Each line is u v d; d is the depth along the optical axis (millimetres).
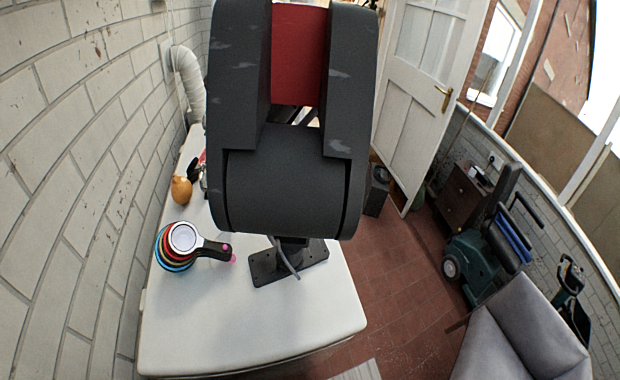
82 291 200
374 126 2024
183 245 362
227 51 80
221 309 351
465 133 1576
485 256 1068
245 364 296
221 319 338
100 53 263
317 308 382
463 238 1265
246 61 82
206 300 356
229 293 376
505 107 2760
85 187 243
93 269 241
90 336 192
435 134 1255
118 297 302
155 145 576
